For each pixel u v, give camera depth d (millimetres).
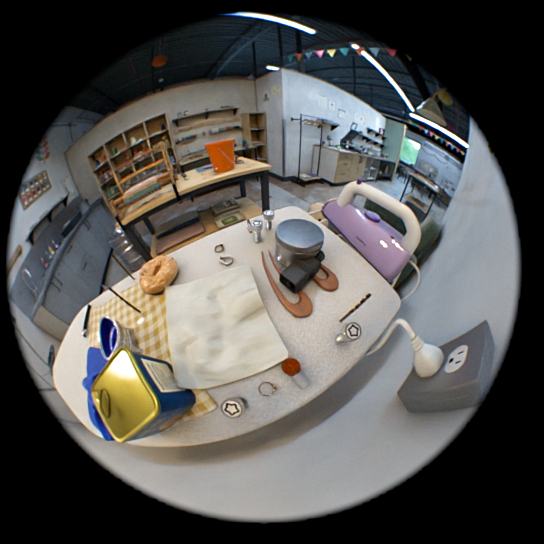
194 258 291
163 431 88
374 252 257
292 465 78
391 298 209
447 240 344
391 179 3492
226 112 1799
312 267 221
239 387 150
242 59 1170
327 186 2596
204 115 1668
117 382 72
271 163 2721
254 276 257
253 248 299
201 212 1722
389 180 3591
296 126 1883
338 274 250
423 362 71
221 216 1555
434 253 487
